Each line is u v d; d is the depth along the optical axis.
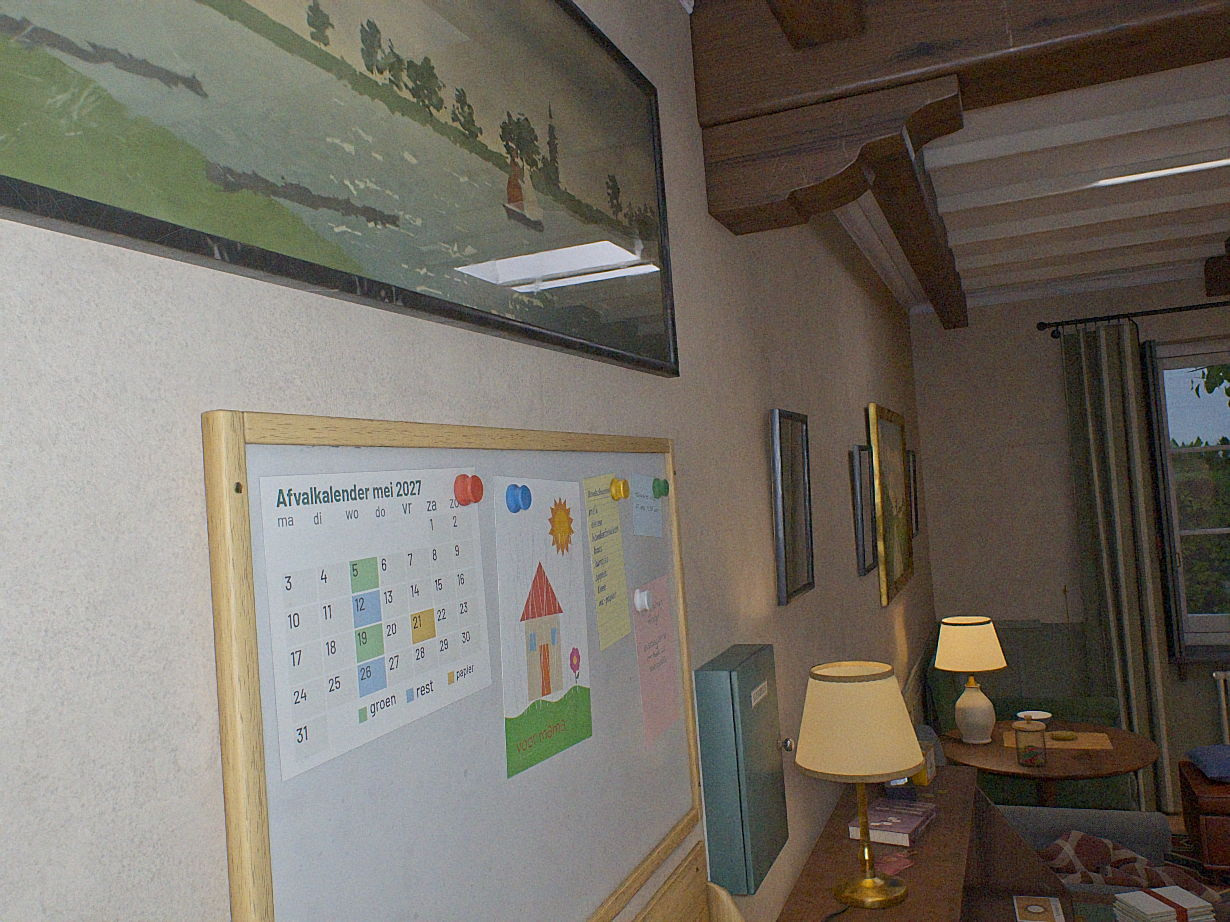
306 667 0.716
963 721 3.950
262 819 0.652
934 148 2.983
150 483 0.616
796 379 2.532
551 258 1.169
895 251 4.348
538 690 1.047
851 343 3.502
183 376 0.648
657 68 1.661
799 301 2.661
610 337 1.323
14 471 0.533
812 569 2.399
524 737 1.010
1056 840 3.152
